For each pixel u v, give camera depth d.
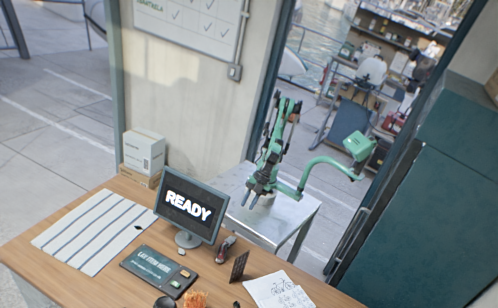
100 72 4.333
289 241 2.818
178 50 1.843
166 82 2.030
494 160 0.926
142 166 2.287
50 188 2.557
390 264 1.375
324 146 4.299
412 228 1.219
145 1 1.716
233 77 1.783
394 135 3.710
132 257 1.059
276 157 0.976
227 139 2.135
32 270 0.947
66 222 1.096
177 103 2.107
